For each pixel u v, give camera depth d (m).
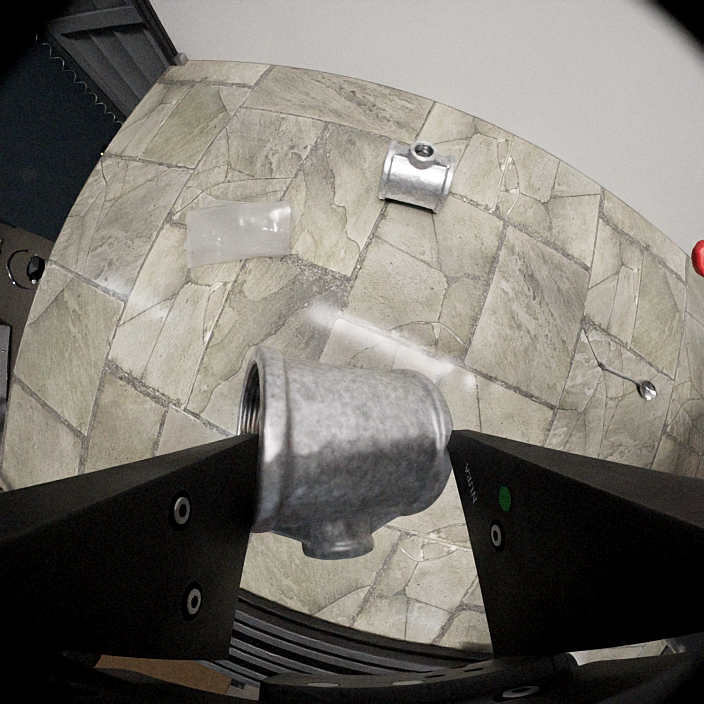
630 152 0.260
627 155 0.267
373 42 0.274
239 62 0.348
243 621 0.278
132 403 0.322
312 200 0.335
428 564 0.316
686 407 0.328
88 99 0.590
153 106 0.344
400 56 0.285
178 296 0.329
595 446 0.325
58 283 0.328
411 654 0.291
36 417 0.318
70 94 0.526
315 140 0.340
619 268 0.336
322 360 0.327
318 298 0.330
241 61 0.347
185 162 0.338
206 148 0.339
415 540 0.318
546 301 0.332
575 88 0.226
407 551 0.317
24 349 0.323
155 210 0.334
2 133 0.408
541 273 0.334
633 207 0.338
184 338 0.326
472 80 0.285
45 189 0.622
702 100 0.148
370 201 0.336
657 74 0.157
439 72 0.292
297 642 0.277
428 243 0.334
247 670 0.266
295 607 0.312
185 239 0.332
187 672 0.471
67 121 0.570
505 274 0.333
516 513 0.053
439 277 0.332
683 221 0.294
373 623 0.311
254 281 0.330
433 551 0.317
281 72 0.347
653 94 0.177
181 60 0.336
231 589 0.060
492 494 0.065
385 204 0.336
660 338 0.333
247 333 0.327
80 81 0.503
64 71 0.443
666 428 0.326
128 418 0.321
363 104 0.344
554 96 0.252
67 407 0.320
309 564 0.315
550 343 0.330
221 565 0.058
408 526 0.319
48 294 0.327
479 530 0.071
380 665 0.274
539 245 0.336
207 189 0.335
